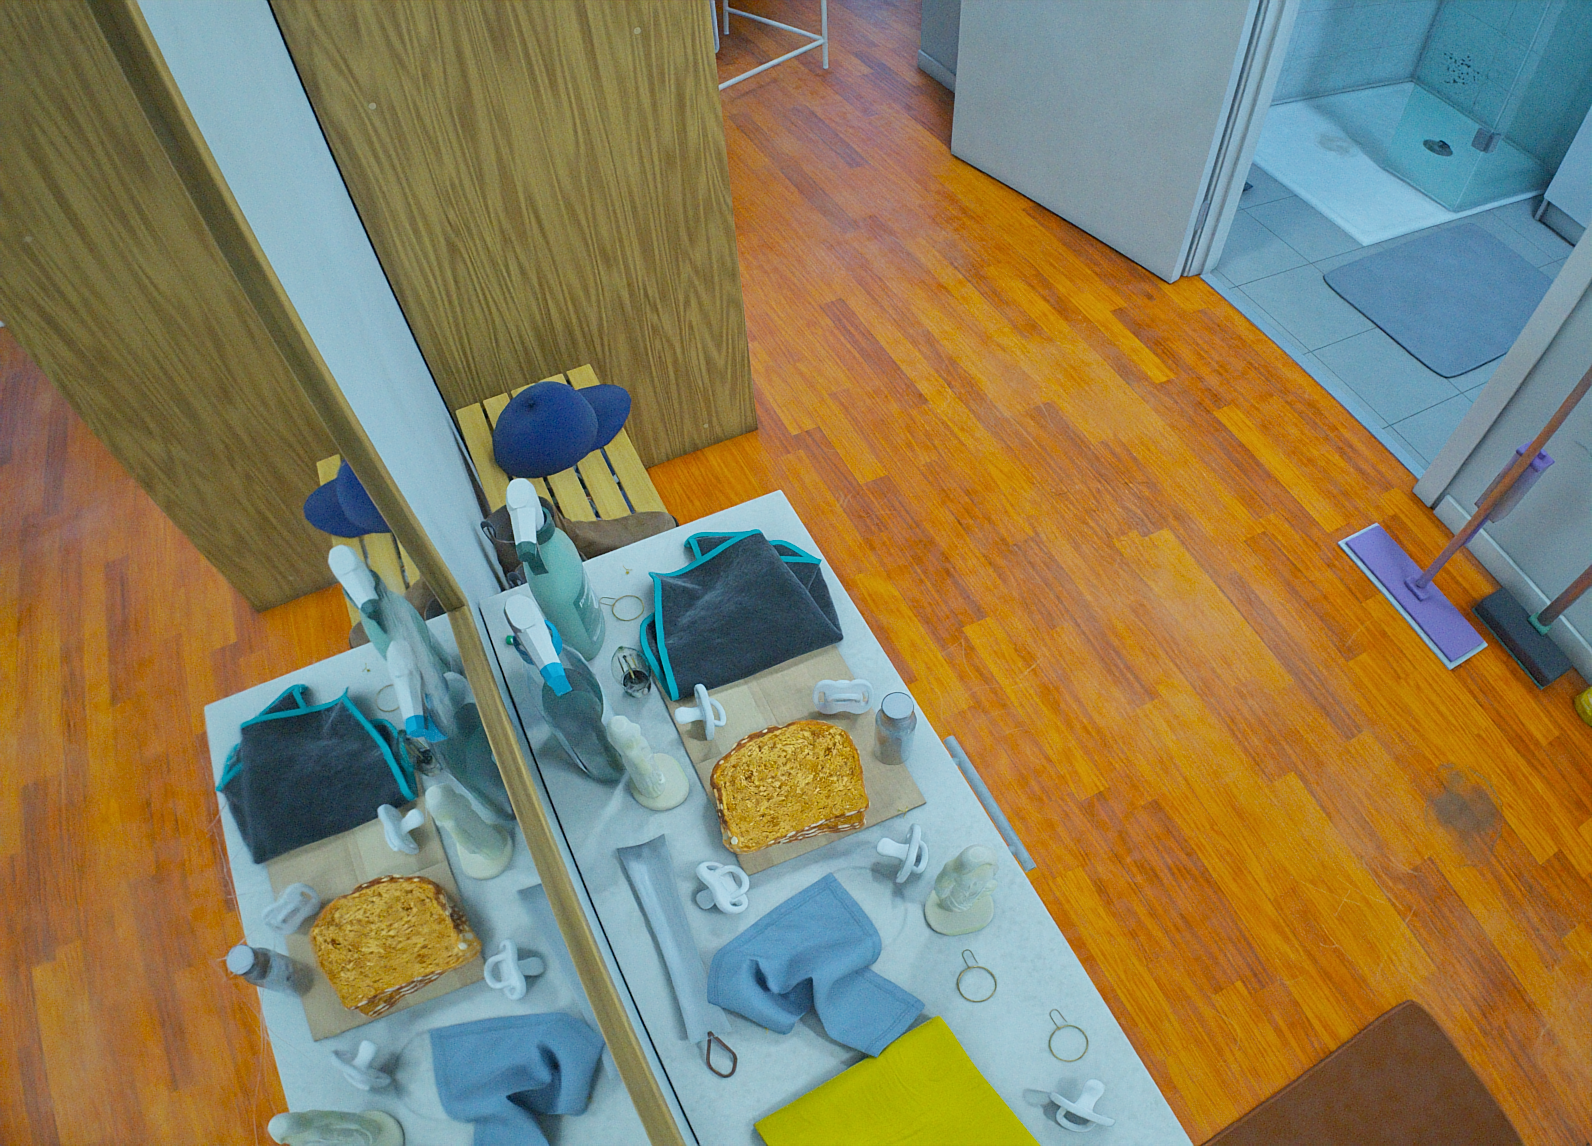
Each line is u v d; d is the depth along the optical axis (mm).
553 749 894
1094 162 2460
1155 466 2145
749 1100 707
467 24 1248
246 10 856
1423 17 2978
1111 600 1947
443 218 1493
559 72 1372
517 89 1366
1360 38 2963
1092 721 1795
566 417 1574
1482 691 1767
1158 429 2210
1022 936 773
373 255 1458
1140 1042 1449
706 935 788
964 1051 706
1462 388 2256
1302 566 1969
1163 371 2320
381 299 1309
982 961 763
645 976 769
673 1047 734
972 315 2462
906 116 3071
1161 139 2230
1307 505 2063
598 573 1008
